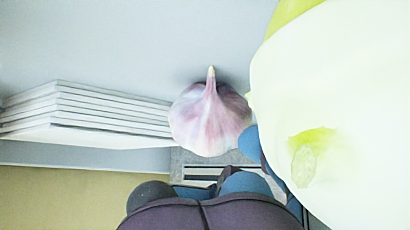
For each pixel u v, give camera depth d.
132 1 0.171
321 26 0.079
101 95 0.332
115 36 0.214
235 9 0.174
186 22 0.190
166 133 0.372
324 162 0.082
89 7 0.179
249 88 0.314
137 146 0.422
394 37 0.067
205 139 0.273
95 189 0.547
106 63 0.264
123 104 0.343
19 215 0.478
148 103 0.360
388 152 0.073
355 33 0.072
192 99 0.281
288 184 0.113
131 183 0.586
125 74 0.289
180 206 0.135
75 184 0.528
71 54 0.248
